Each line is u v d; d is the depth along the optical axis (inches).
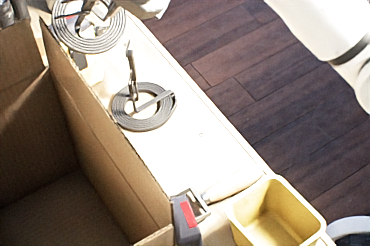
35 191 43.91
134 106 45.88
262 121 90.20
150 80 48.72
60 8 36.68
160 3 31.51
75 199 43.43
